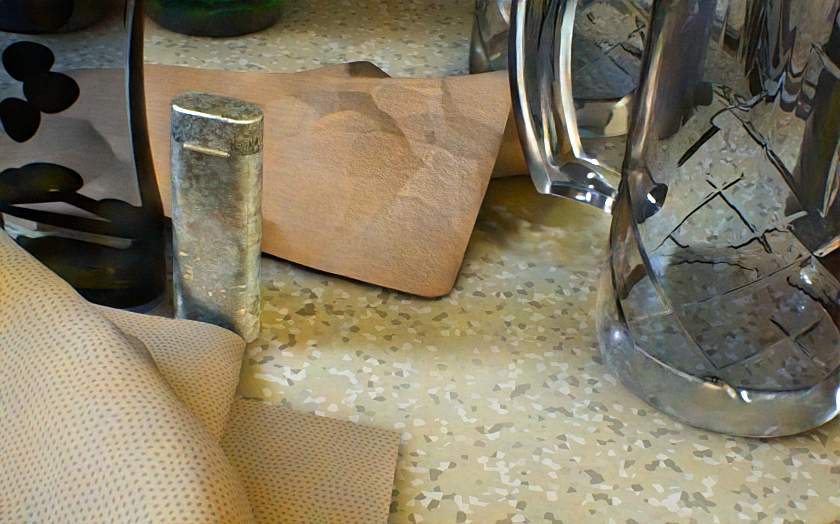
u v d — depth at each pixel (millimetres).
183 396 338
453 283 411
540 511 334
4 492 268
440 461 346
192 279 371
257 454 329
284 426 344
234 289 369
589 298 415
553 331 399
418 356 383
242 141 344
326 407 360
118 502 250
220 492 253
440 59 553
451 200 432
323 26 570
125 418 260
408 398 367
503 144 462
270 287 405
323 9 586
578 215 457
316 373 372
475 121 460
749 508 342
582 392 376
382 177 433
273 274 411
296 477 323
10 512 264
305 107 459
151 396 265
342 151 440
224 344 366
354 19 579
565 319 405
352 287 409
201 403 336
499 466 347
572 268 429
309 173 430
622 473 349
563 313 407
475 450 351
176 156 352
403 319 397
